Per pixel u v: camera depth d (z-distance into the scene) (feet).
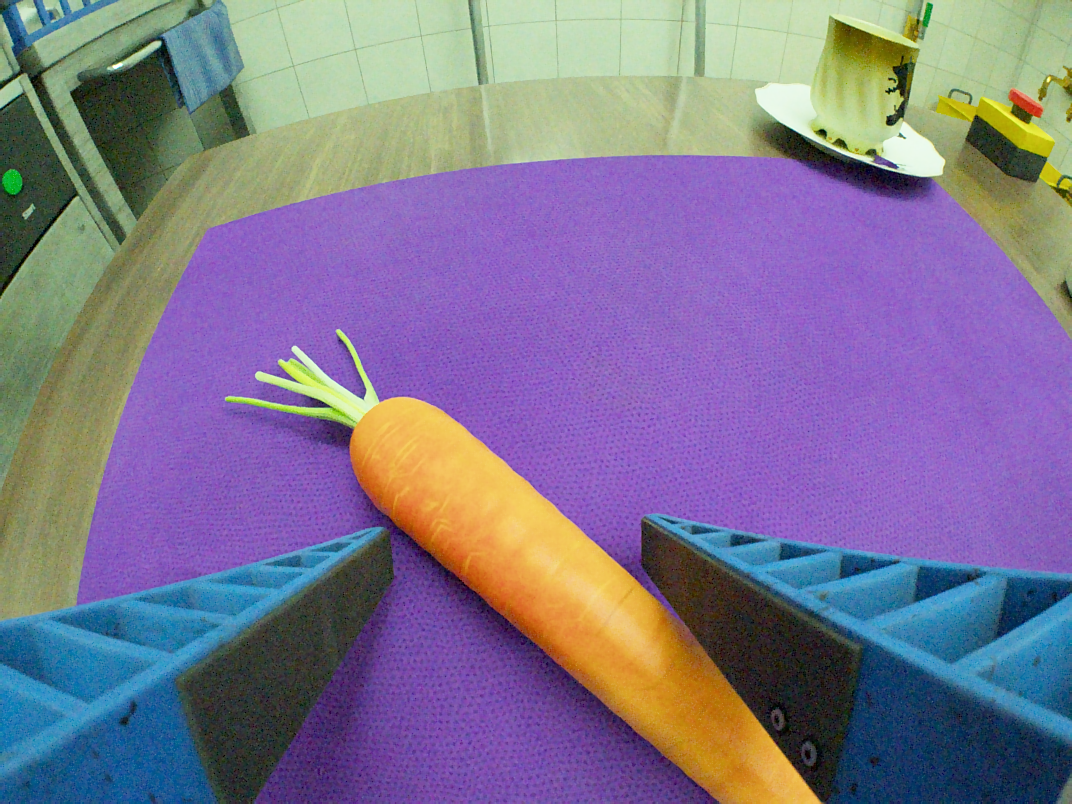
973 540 0.402
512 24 2.916
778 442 0.502
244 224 0.841
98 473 0.525
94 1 1.371
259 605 0.185
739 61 3.233
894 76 0.694
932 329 0.587
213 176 1.024
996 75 2.951
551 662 0.391
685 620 0.287
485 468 0.390
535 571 0.334
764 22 2.928
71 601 0.413
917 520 0.428
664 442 0.513
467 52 3.056
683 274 0.664
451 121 1.028
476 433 0.533
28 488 0.511
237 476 0.514
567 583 0.326
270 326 0.657
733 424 0.519
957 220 0.768
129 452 0.541
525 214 0.766
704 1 2.463
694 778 0.265
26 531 0.467
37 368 1.167
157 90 2.642
